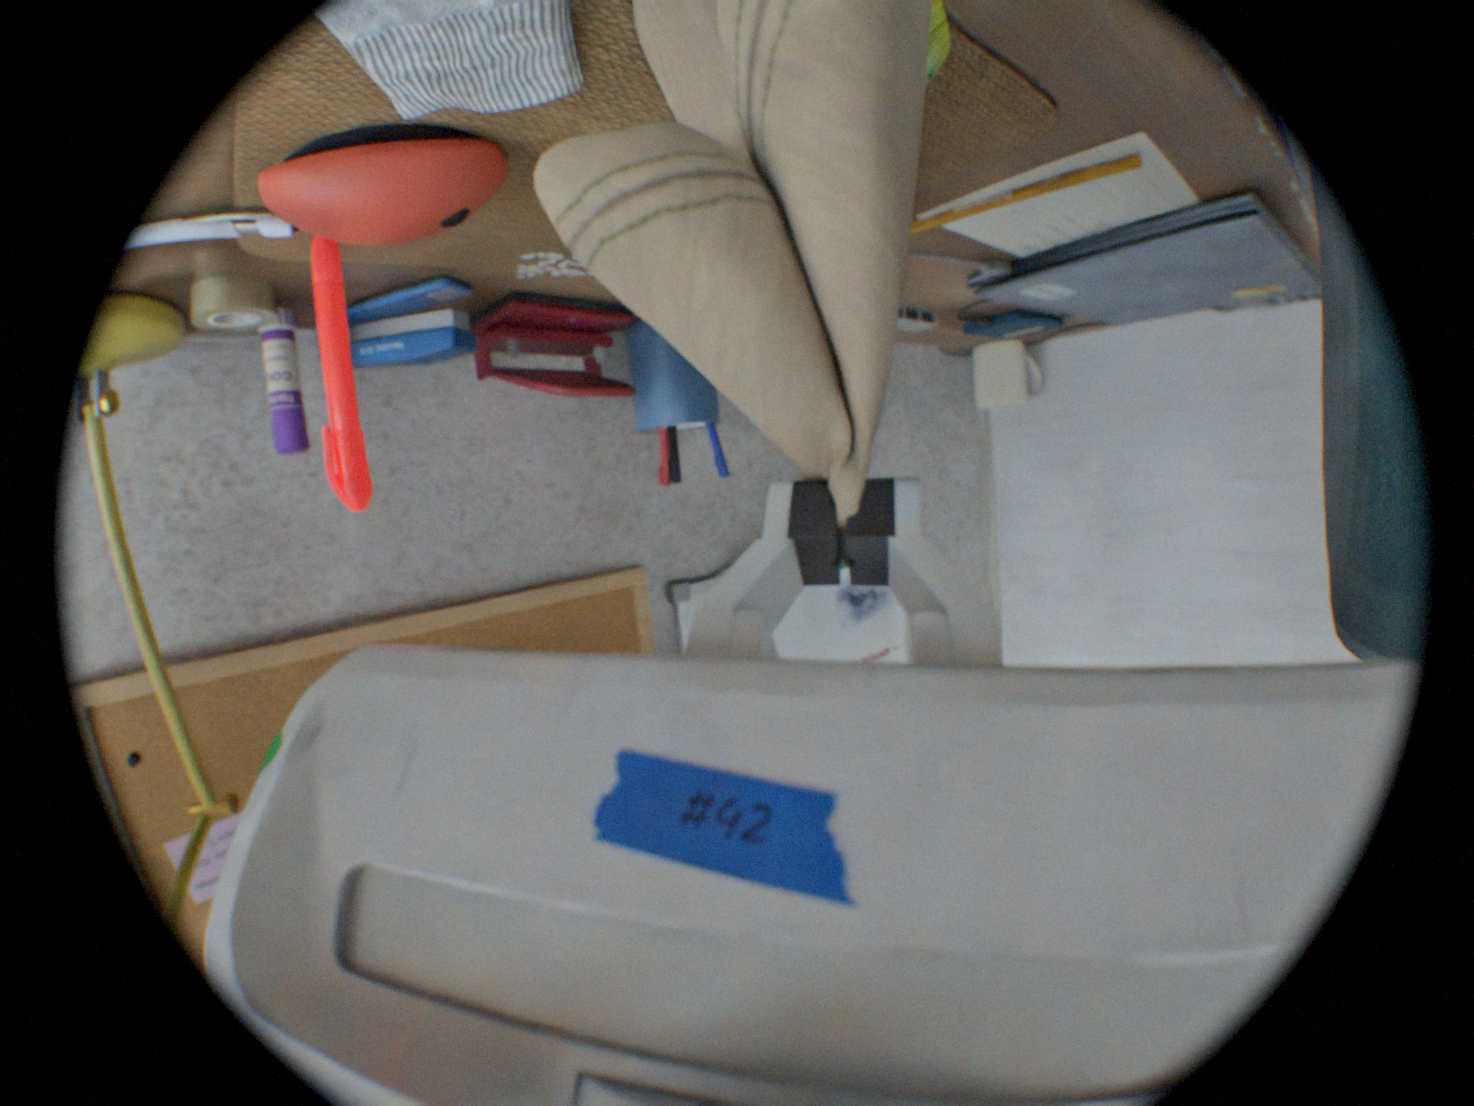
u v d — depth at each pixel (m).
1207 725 0.073
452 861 0.083
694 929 0.074
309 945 0.077
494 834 0.084
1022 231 0.396
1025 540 0.984
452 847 0.084
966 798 0.075
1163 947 0.060
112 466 0.351
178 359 0.375
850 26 0.090
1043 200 0.342
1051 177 0.309
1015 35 0.187
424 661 0.106
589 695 0.094
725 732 0.086
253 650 0.402
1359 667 0.072
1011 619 1.029
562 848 0.081
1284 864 0.061
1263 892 0.060
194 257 0.258
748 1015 0.067
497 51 0.160
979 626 0.097
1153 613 0.839
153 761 0.361
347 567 0.455
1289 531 0.683
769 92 0.097
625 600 0.593
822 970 0.069
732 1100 0.060
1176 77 0.205
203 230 0.218
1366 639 0.104
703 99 0.159
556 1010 0.071
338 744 0.098
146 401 0.363
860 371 0.107
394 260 0.317
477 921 0.079
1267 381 0.675
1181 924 0.061
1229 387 0.712
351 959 0.078
